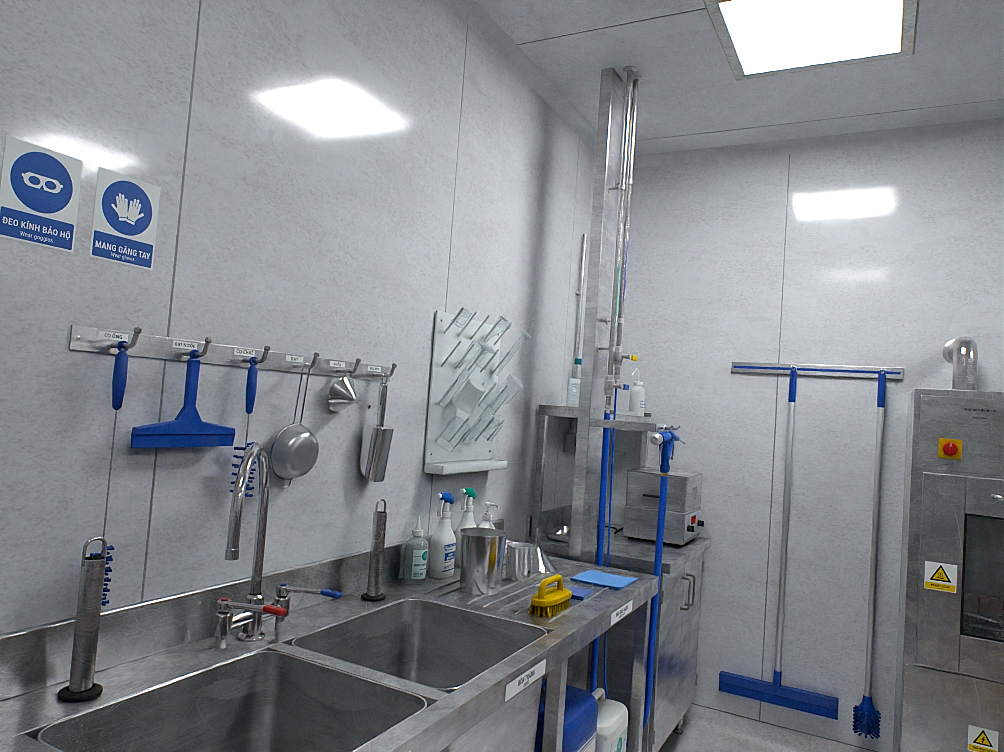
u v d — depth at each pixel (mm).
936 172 3106
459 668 1913
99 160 1329
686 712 3413
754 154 3474
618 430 3686
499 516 2799
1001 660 2248
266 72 1673
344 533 1985
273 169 1704
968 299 3013
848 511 3160
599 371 2778
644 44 2593
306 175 1801
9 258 1199
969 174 3047
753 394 3388
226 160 1582
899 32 2378
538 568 2446
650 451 3598
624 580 2379
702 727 3356
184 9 1474
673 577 2884
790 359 3323
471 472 2592
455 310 2451
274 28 1689
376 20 2018
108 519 1373
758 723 3260
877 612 3077
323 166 1853
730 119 3183
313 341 1847
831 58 2577
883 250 3178
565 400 3338
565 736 1882
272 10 1681
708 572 3419
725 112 3114
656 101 3056
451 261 2416
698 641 3415
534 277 2991
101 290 1342
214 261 1565
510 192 2772
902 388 3100
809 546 3222
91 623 1239
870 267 3197
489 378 2658
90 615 1237
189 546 1537
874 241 3198
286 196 1744
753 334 3410
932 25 2339
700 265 3555
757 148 3456
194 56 1501
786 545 3224
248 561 1684
